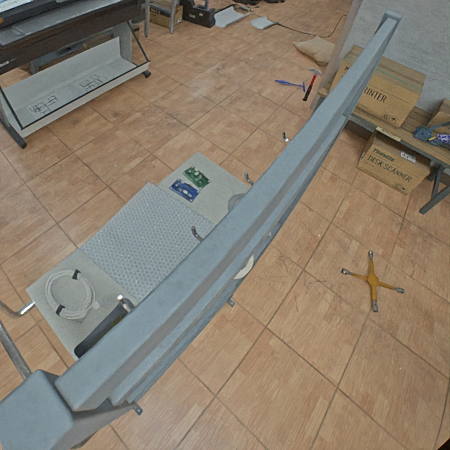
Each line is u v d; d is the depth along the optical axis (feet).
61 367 3.935
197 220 2.806
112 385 0.468
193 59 10.045
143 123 7.766
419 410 3.402
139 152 7.054
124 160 6.879
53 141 7.308
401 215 5.655
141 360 0.549
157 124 7.739
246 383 3.768
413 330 4.103
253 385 3.744
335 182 6.352
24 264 5.092
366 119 5.712
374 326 4.192
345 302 4.504
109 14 7.331
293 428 3.354
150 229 2.743
